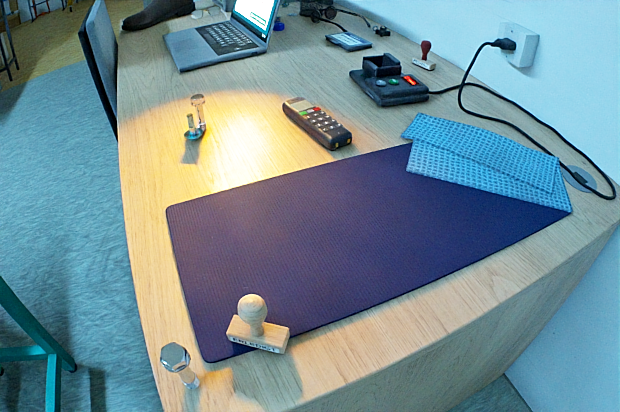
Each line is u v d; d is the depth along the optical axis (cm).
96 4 96.5
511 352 80.6
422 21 98.1
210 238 48.2
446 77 86.2
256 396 34.2
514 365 102.2
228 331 36.7
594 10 51.7
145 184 56.3
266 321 40.0
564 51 62.0
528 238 49.5
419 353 38.7
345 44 95.4
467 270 45.6
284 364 36.9
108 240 145.0
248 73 84.8
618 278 63.6
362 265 45.7
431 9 93.0
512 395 101.5
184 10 125.8
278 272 44.7
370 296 42.5
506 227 50.4
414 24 101.7
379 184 56.3
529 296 51.7
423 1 94.4
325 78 82.8
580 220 52.1
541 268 45.6
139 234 48.9
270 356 37.5
